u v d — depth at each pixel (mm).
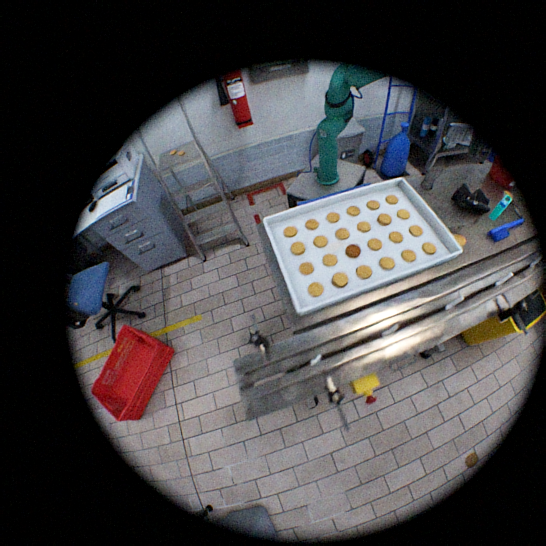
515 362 1359
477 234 750
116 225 1321
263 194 2163
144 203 1361
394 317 648
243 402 581
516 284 620
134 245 1533
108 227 1301
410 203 818
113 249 2053
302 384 591
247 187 2148
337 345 626
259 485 1201
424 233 757
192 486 1202
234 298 1716
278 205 2084
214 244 1949
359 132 1649
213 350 1560
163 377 1500
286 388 589
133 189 1245
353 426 1308
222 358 1533
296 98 1544
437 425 1265
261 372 611
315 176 1141
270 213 2049
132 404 1282
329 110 768
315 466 1230
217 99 1350
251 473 1231
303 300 684
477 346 1436
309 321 661
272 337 1570
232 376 1479
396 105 1812
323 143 910
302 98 1557
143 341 1606
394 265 705
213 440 1319
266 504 1152
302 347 631
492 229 722
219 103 1384
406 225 775
